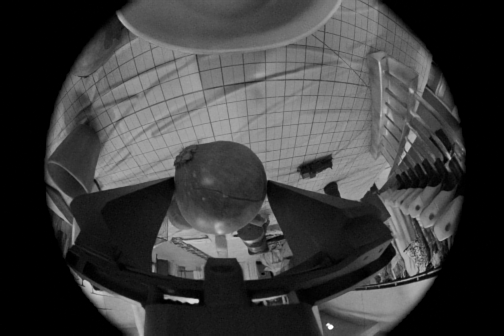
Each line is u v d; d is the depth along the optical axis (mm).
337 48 149
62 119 100
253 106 211
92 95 115
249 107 211
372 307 2115
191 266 7324
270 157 297
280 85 192
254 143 264
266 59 161
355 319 2637
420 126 1343
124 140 195
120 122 170
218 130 231
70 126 121
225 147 108
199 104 192
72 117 114
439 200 85
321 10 67
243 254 5619
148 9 52
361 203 64
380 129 242
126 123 176
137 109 167
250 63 162
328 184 420
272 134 256
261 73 175
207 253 4769
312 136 274
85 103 115
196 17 95
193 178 96
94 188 228
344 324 2907
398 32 97
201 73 160
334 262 54
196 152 104
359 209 57
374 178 486
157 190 84
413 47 108
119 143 196
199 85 171
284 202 100
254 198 106
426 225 92
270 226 886
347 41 138
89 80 95
